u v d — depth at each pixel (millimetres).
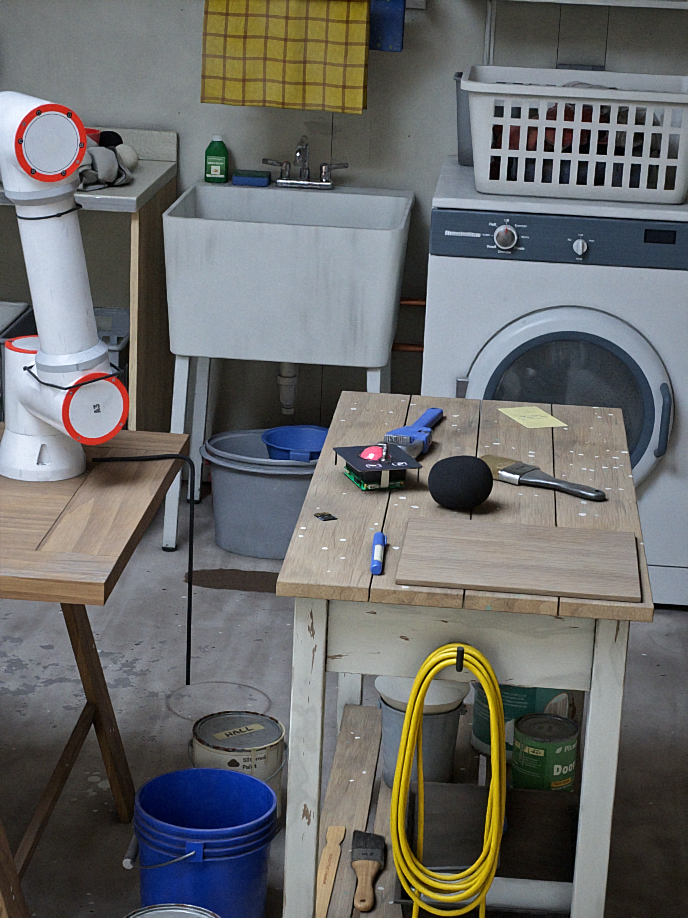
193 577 5041
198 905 3322
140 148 5489
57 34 5456
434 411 3516
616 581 2770
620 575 2793
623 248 4699
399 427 3480
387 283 4942
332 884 3128
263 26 5024
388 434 3326
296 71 5042
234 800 3494
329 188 5403
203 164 5521
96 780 3950
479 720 3597
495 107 5112
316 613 2779
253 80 5063
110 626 4712
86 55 5465
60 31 5453
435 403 3638
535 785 3407
